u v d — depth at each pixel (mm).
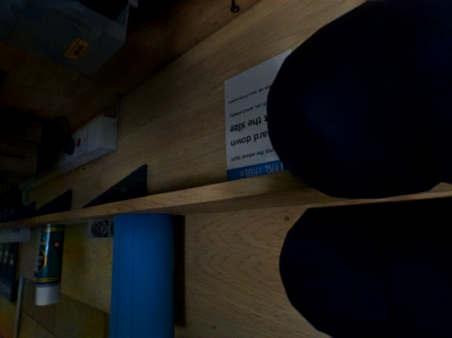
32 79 718
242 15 522
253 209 444
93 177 911
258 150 452
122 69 692
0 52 604
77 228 951
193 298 511
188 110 598
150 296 423
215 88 547
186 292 526
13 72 682
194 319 502
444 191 277
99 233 623
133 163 735
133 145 748
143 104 741
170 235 473
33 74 695
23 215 1335
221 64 544
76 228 957
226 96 521
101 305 757
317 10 410
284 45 444
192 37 585
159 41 594
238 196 253
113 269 452
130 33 565
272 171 428
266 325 399
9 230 1228
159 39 587
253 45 492
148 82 739
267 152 439
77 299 874
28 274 1311
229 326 445
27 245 1394
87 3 393
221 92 533
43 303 769
